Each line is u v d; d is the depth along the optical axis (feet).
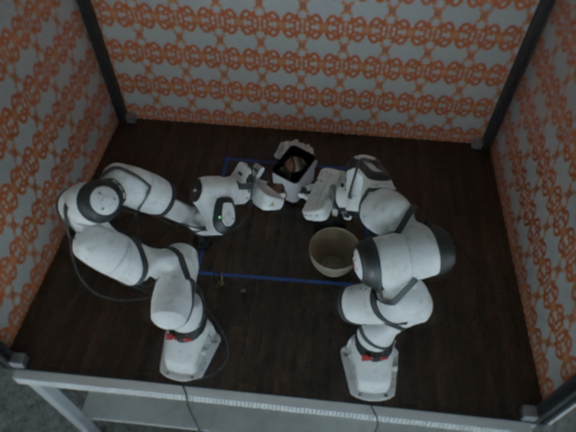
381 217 3.585
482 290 5.848
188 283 4.493
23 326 5.522
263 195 5.094
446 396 5.077
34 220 5.618
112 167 4.153
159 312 4.281
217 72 6.882
